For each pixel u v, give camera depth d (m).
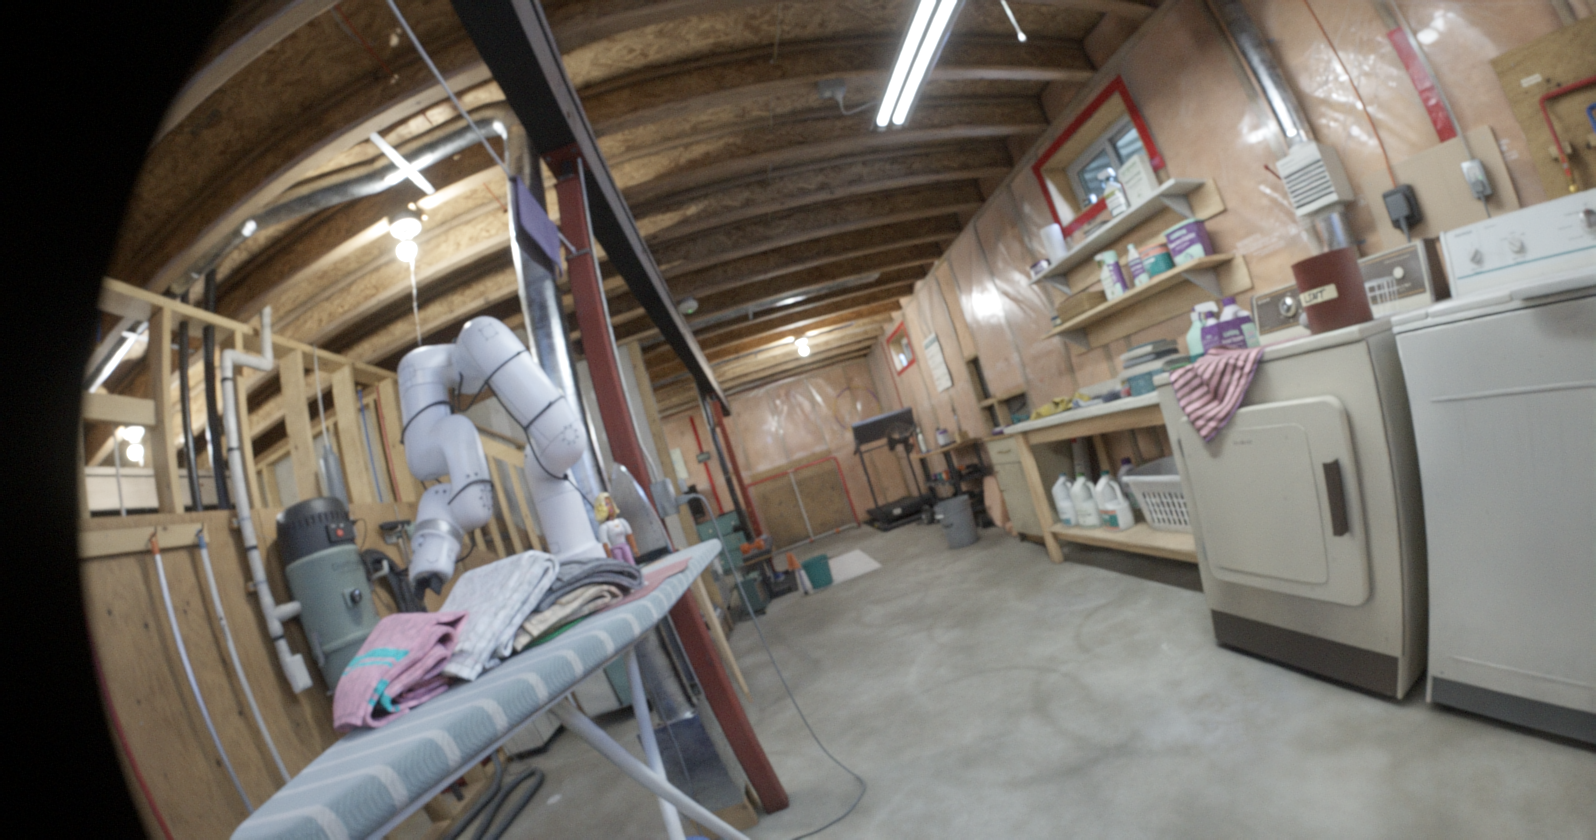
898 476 8.196
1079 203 2.750
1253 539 1.238
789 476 7.656
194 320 0.627
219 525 0.737
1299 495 1.057
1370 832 0.671
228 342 0.834
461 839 1.400
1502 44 0.567
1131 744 1.267
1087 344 2.907
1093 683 1.644
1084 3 1.454
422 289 1.856
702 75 1.494
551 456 0.646
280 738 0.782
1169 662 1.591
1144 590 2.226
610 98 1.389
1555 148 0.569
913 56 1.349
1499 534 0.647
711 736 1.343
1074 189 2.734
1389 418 0.843
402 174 0.998
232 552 0.782
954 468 4.759
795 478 7.443
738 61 1.532
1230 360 1.159
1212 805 0.944
